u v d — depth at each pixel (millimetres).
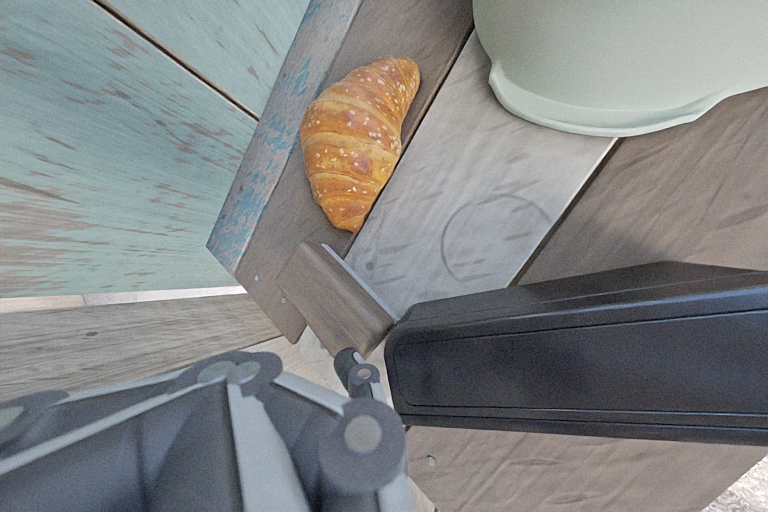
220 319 285
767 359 61
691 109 102
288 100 226
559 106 125
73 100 152
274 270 219
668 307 69
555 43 102
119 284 228
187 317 261
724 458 95
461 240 147
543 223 128
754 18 72
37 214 165
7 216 156
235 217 251
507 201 137
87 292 212
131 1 149
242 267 240
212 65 195
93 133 166
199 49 184
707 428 65
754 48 79
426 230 157
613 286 90
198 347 236
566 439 117
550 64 111
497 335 89
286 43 229
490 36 130
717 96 97
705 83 93
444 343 97
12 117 139
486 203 142
